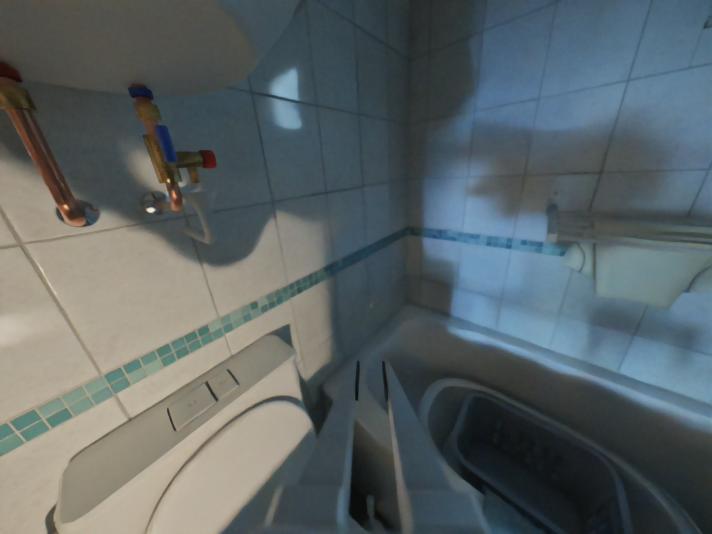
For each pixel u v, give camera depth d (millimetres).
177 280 467
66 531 308
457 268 1130
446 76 914
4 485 342
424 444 99
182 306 482
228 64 237
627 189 698
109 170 369
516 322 1027
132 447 396
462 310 1182
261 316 634
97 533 333
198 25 174
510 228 930
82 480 356
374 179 932
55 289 348
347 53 709
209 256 505
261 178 566
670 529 645
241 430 468
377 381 1044
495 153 886
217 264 521
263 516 529
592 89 683
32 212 320
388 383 146
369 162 888
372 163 903
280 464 553
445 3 846
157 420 438
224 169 498
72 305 363
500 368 1063
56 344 358
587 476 796
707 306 667
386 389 147
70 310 363
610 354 845
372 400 814
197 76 259
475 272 1078
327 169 727
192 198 322
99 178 362
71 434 387
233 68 247
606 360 858
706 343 690
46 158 228
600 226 569
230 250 538
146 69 235
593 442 827
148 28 174
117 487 345
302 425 597
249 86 509
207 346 535
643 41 603
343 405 126
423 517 69
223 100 475
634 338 790
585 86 690
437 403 1039
